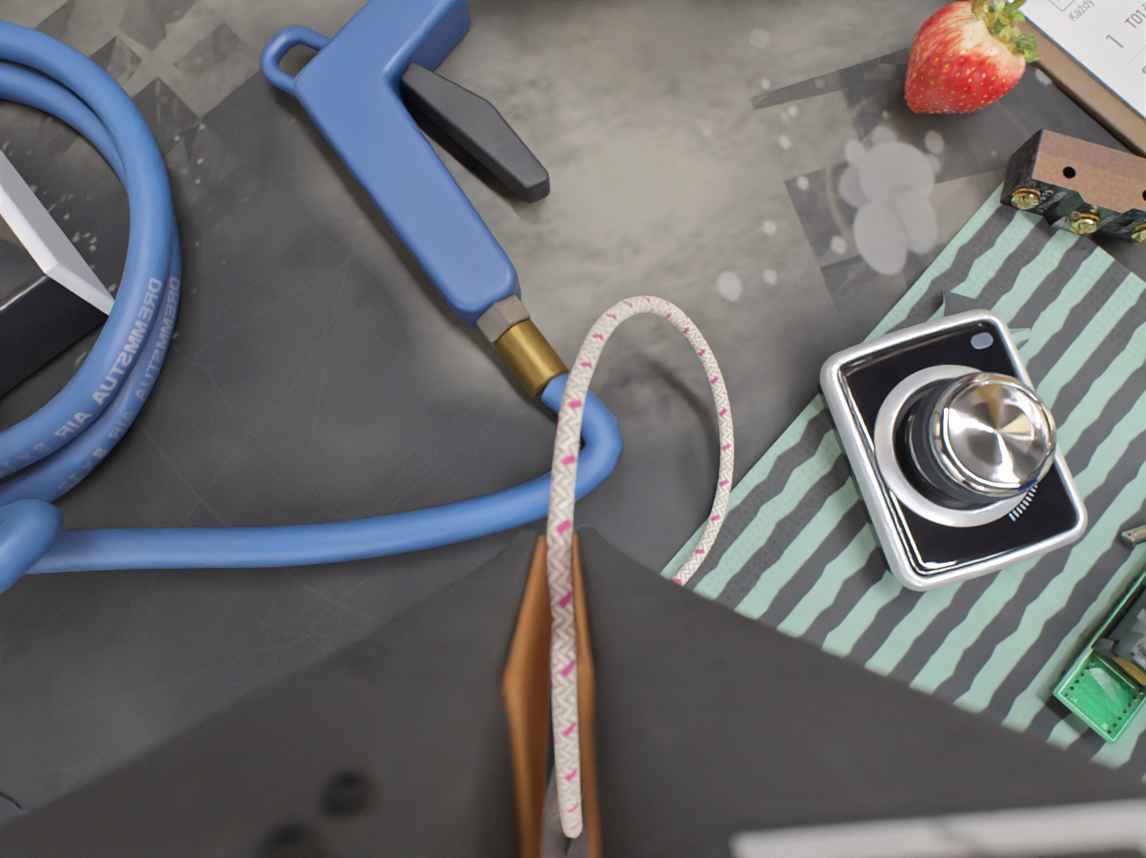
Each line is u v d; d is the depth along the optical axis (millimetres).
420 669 56
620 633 63
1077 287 241
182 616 226
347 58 234
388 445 235
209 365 239
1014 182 238
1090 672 213
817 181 250
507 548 110
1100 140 252
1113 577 226
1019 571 227
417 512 217
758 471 231
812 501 230
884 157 250
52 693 223
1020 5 220
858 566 227
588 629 72
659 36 259
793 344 240
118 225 248
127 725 221
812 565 227
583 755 59
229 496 232
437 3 238
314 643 225
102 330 218
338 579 228
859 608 225
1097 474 231
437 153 252
